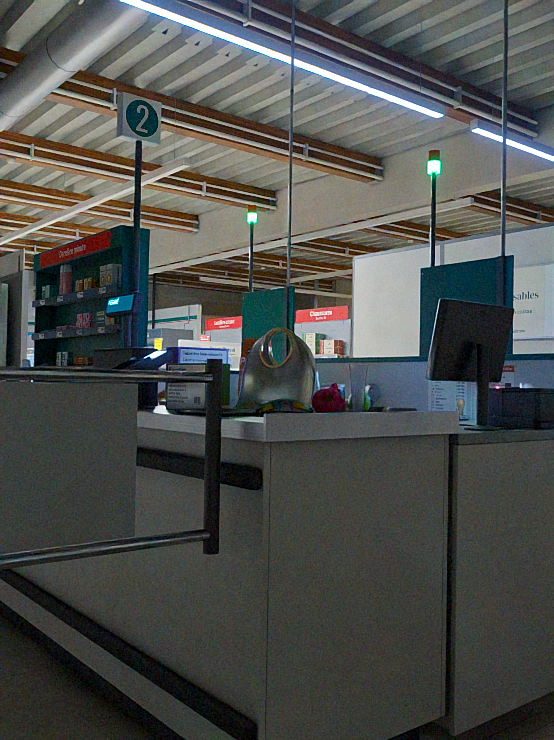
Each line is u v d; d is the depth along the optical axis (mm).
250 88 7123
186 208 12168
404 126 8091
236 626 1566
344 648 1647
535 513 2092
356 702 1670
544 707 2153
